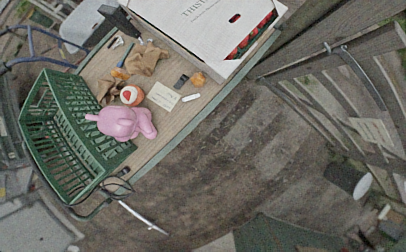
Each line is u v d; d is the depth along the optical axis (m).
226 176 1.128
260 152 1.175
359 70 0.303
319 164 1.116
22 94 1.265
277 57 0.678
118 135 0.215
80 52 1.392
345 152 0.823
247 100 1.280
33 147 0.202
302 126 1.212
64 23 0.848
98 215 0.936
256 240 0.652
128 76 0.393
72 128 0.209
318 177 1.077
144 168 0.337
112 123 0.212
